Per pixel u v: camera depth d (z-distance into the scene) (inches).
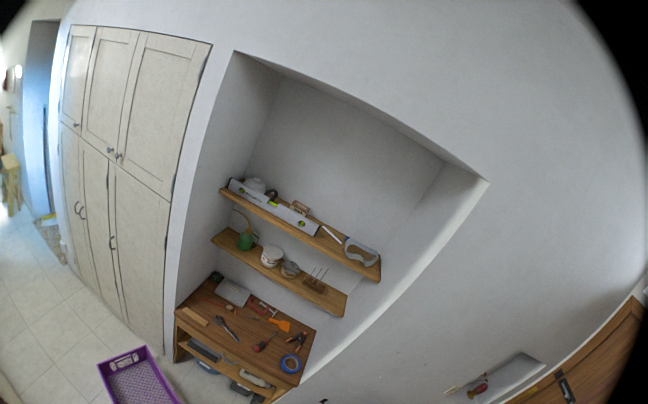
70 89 30.86
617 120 10.09
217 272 55.19
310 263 48.97
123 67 25.46
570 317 20.09
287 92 36.79
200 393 56.02
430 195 33.92
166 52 23.06
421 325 28.01
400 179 37.27
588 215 15.48
